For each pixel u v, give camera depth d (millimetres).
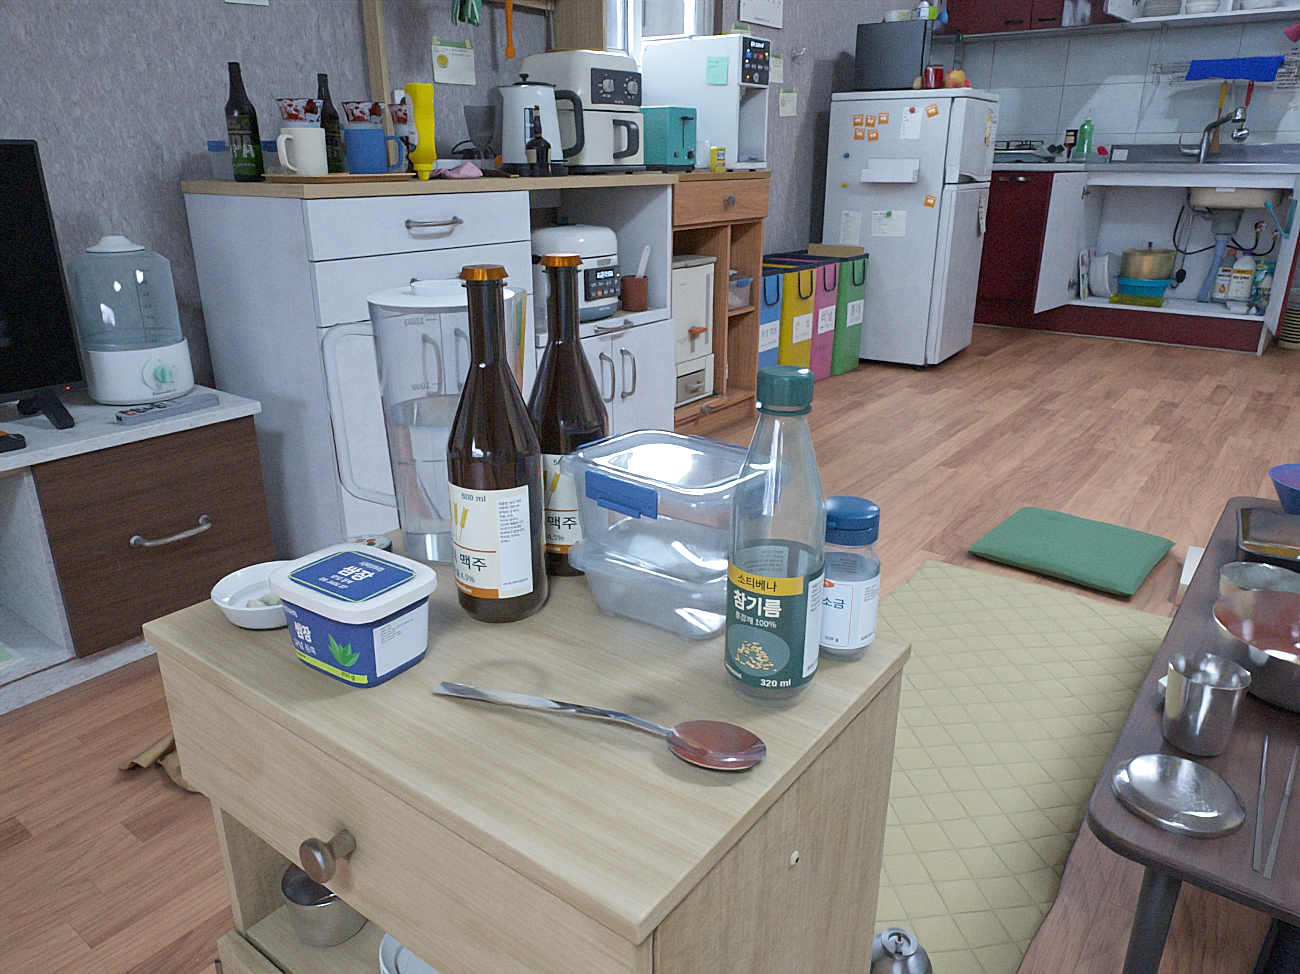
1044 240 4393
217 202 1908
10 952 1104
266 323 1920
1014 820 1317
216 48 1990
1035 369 4103
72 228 1840
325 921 744
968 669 1704
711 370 3114
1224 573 1241
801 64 3837
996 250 4956
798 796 542
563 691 584
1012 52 5122
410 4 2348
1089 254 4942
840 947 671
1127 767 886
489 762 516
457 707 568
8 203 1530
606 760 518
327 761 557
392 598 571
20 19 1701
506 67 2639
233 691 602
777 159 3917
